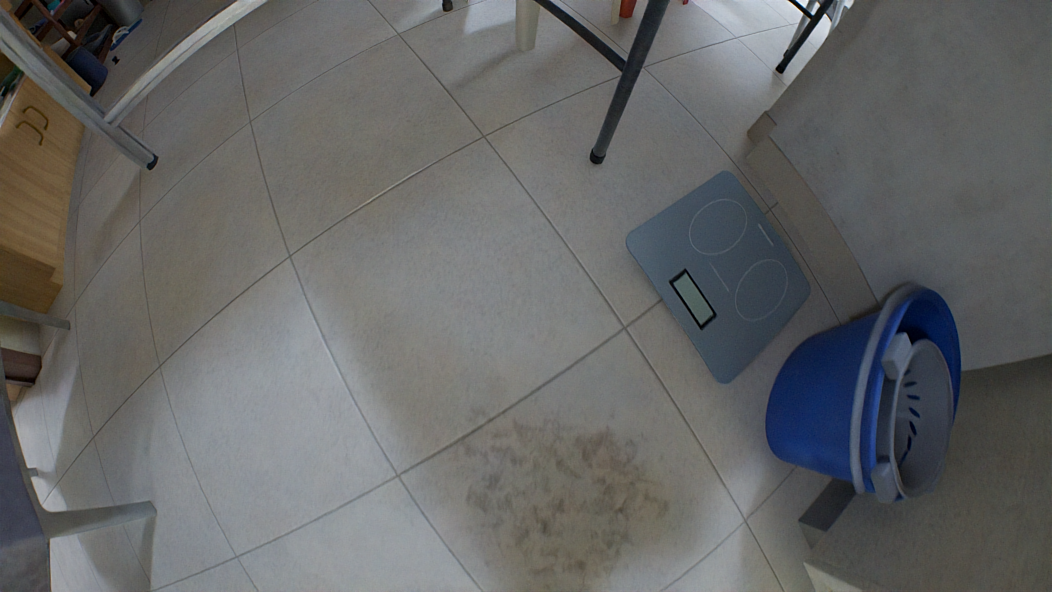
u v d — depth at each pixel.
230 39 0.725
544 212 0.568
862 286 0.473
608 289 0.538
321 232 0.556
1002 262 0.184
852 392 0.307
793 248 0.564
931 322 0.317
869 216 0.410
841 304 0.538
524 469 0.472
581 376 0.506
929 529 0.190
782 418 0.439
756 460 0.470
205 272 0.536
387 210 0.566
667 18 0.723
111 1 0.684
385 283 0.535
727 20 0.745
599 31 0.692
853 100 0.337
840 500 0.391
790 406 0.427
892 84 0.262
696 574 0.422
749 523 0.442
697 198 0.552
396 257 0.546
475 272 0.542
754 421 0.487
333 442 0.473
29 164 0.360
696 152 0.608
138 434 0.445
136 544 0.373
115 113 0.414
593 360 0.512
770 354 0.514
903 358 0.246
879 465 0.231
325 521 0.439
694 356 0.514
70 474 0.383
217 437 0.461
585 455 0.477
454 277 0.539
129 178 0.601
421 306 0.528
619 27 0.700
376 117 0.617
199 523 0.414
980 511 0.127
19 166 0.315
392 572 0.423
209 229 0.558
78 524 0.206
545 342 0.517
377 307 0.526
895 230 0.369
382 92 0.634
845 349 0.363
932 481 0.203
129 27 0.899
